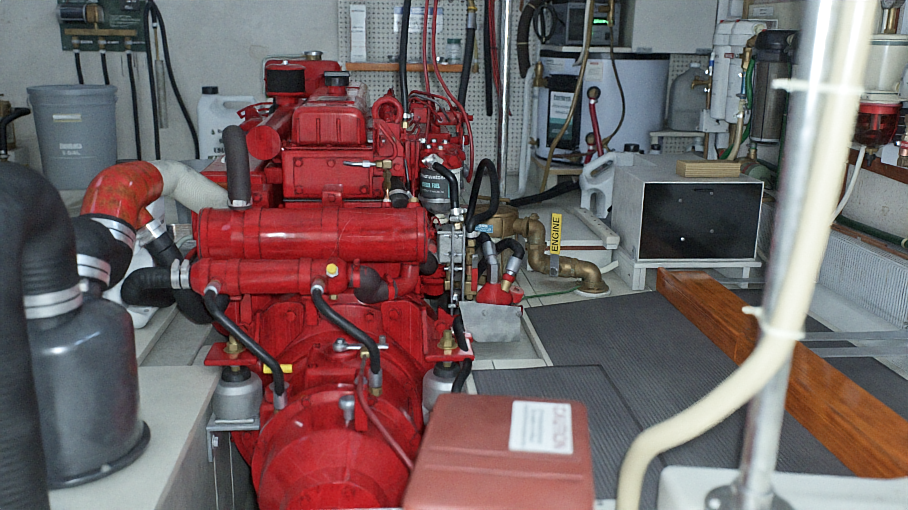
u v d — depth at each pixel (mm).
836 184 686
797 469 1152
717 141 2646
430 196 1701
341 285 1399
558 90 3002
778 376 762
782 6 2298
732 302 1723
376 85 3365
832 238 1884
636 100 2978
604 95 2960
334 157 1602
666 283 1881
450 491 745
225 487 1641
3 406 896
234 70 3316
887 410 1233
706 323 1652
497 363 1512
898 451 1110
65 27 3211
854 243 1812
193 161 2584
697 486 867
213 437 1483
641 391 1396
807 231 700
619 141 3004
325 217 1475
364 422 1246
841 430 1171
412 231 1483
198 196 1521
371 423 1291
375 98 3378
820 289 1904
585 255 2110
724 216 1938
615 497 1068
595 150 2955
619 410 1316
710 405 760
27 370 922
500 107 2127
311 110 1607
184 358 1562
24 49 3224
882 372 1493
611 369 1486
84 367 1060
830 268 1890
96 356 1070
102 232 1202
